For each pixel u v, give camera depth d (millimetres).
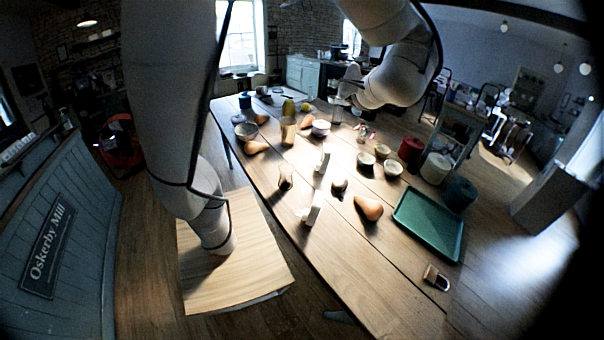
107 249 664
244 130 875
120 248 776
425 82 126
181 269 301
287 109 1026
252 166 665
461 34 2422
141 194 1321
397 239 316
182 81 109
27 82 913
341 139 810
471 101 1976
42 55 1160
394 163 562
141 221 1052
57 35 1248
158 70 94
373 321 150
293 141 765
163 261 792
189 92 119
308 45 4380
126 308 408
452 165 1157
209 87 128
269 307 593
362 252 314
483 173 1024
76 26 1442
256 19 3578
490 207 628
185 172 163
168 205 196
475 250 431
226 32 118
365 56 5939
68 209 483
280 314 551
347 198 489
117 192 1164
